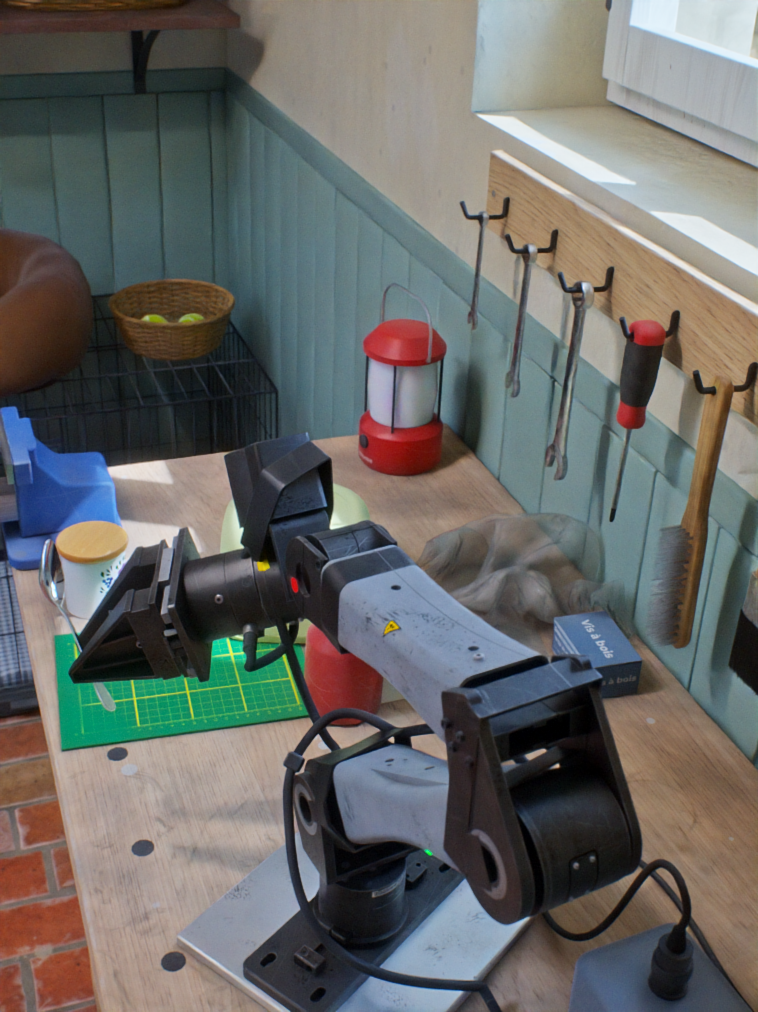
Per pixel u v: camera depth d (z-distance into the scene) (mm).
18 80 2536
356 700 1162
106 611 967
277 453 901
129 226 2752
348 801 857
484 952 942
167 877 1010
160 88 2637
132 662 954
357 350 2084
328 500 942
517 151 1460
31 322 2243
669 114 1477
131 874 1012
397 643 734
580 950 960
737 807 1101
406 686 731
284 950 925
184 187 2753
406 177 1797
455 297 1666
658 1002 831
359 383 2098
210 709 1188
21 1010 1934
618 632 1255
